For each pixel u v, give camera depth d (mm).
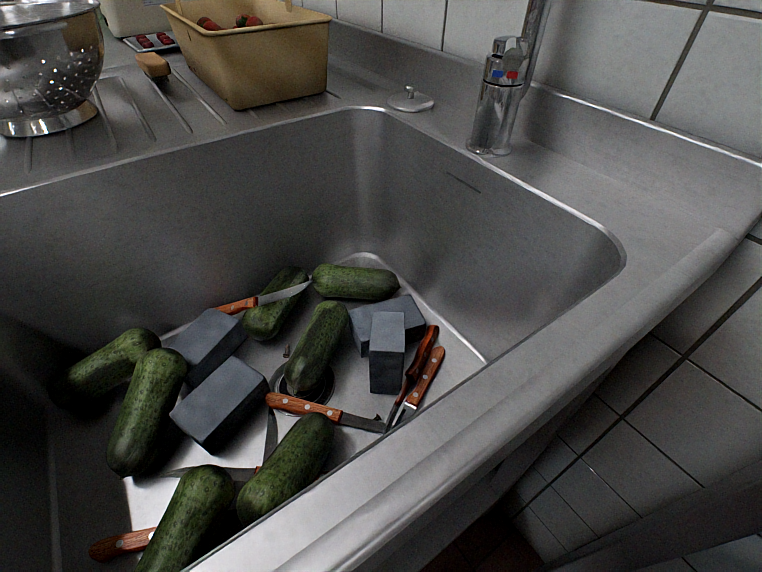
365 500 164
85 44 429
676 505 418
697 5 280
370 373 451
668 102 321
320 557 148
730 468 401
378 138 540
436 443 183
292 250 602
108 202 412
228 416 423
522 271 409
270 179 511
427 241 539
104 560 343
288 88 532
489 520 929
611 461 552
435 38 511
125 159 401
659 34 306
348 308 594
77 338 477
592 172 384
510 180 378
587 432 571
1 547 303
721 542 359
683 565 511
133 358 450
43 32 382
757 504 314
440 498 167
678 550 409
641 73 329
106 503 390
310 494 166
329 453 432
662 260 284
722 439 397
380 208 613
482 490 799
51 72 408
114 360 446
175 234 477
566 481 666
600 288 262
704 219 320
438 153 452
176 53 746
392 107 508
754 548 412
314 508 162
